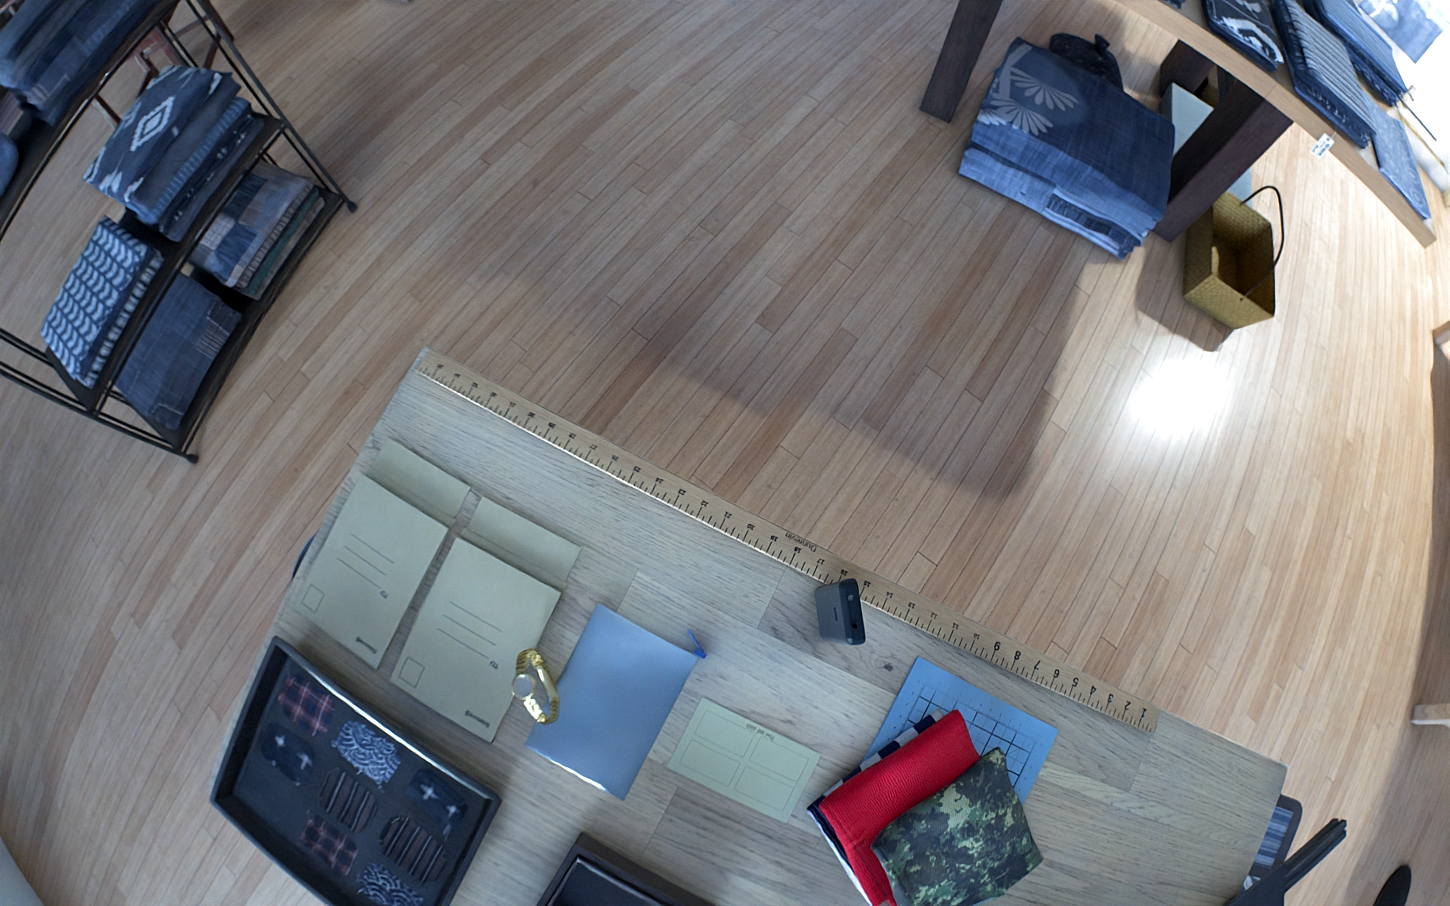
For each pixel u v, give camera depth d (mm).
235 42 1880
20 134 667
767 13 1824
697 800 541
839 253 1562
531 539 604
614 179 1620
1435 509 1386
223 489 1375
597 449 625
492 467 624
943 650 580
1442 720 1018
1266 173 1738
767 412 1444
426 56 1778
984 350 1496
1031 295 1543
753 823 535
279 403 1440
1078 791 538
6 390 1452
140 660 1239
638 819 535
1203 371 1497
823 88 1726
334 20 1869
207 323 1302
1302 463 1428
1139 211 1399
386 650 567
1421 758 1133
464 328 1497
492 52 1773
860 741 557
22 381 781
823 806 512
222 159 1133
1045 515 1385
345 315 1508
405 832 515
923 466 1414
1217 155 1254
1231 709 1245
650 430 1430
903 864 493
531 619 578
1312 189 1742
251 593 1306
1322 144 827
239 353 1420
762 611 590
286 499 1372
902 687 568
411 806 524
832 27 1811
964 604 1330
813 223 1586
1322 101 770
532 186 1615
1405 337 1579
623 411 1441
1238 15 796
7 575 1266
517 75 1739
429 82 1741
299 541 1345
